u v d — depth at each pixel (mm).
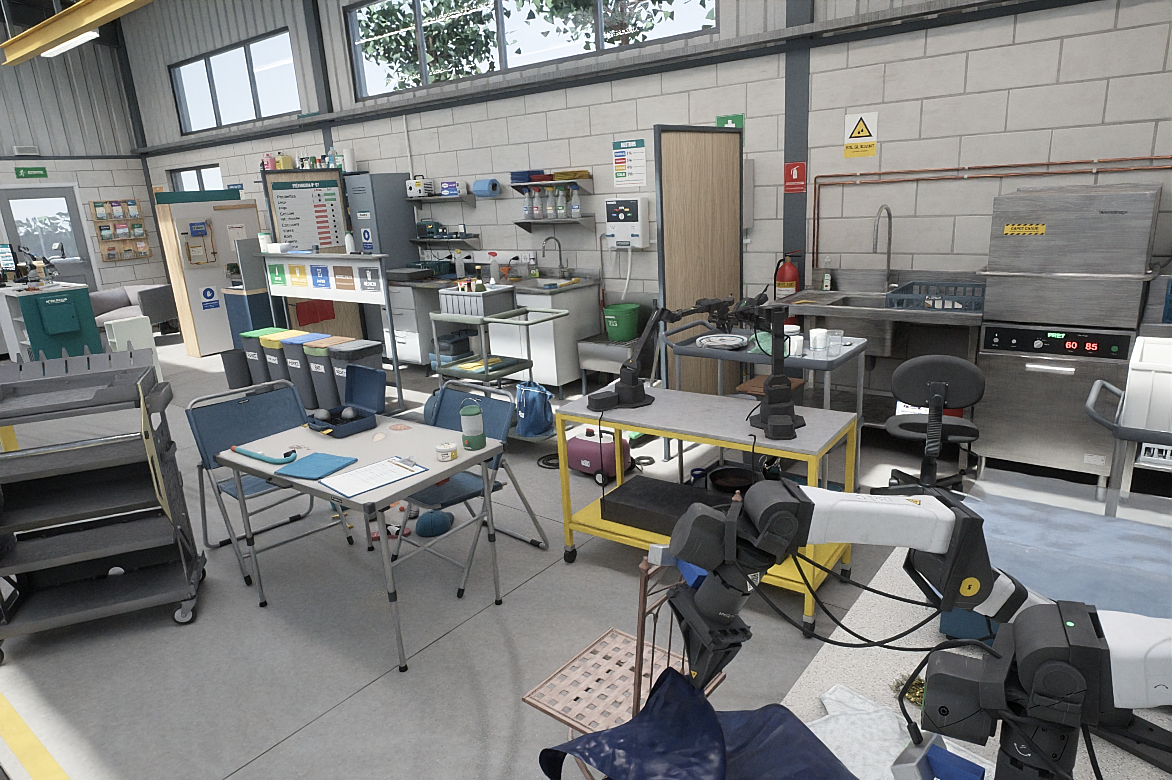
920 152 4383
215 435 3461
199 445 3382
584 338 5886
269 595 3238
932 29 4185
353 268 5773
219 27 8754
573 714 1750
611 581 3181
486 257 6799
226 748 2342
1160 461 3510
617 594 3078
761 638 2728
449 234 6936
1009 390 3718
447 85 6690
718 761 908
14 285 8497
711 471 3855
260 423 3614
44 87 9822
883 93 4427
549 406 4672
